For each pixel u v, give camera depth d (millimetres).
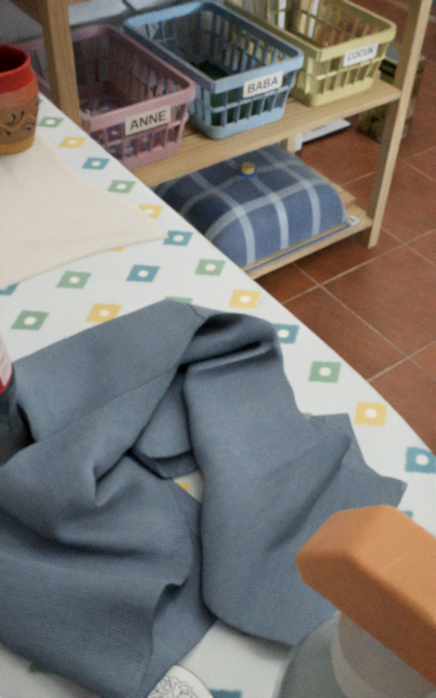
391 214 2256
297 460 474
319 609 403
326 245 1995
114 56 1655
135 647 381
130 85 1751
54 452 453
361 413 523
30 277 609
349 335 1875
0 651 396
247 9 1720
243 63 1723
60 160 736
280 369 527
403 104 1822
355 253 2113
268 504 421
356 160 2467
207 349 509
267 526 414
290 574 420
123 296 599
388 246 2142
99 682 371
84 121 1335
